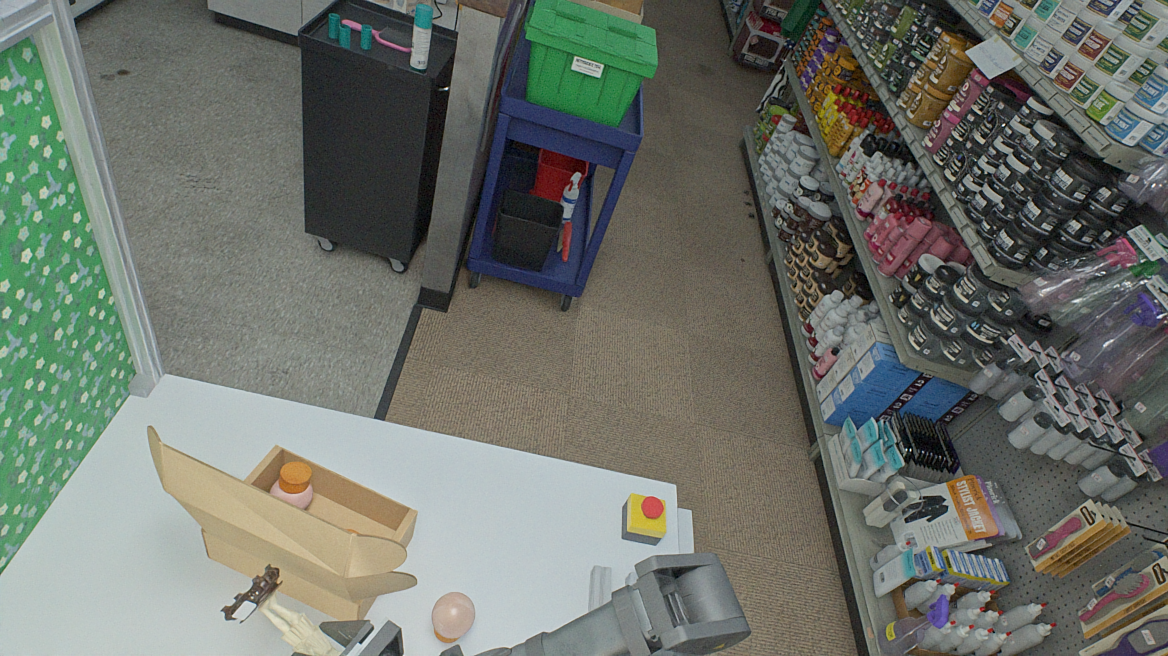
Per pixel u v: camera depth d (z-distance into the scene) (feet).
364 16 7.162
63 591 2.948
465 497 3.822
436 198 7.073
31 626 2.829
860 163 9.113
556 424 7.555
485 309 8.493
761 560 7.093
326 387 7.018
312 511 3.503
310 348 7.302
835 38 11.222
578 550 3.797
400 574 2.704
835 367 8.187
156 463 2.548
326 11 6.817
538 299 8.909
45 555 3.023
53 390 2.974
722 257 10.884
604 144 7.141
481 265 8.230
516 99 6.668
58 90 2.497
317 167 7.382
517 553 3.679
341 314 7.757
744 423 8.422
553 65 6.565
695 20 18.793
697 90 15.371
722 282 10.399
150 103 9.395
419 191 7.521
